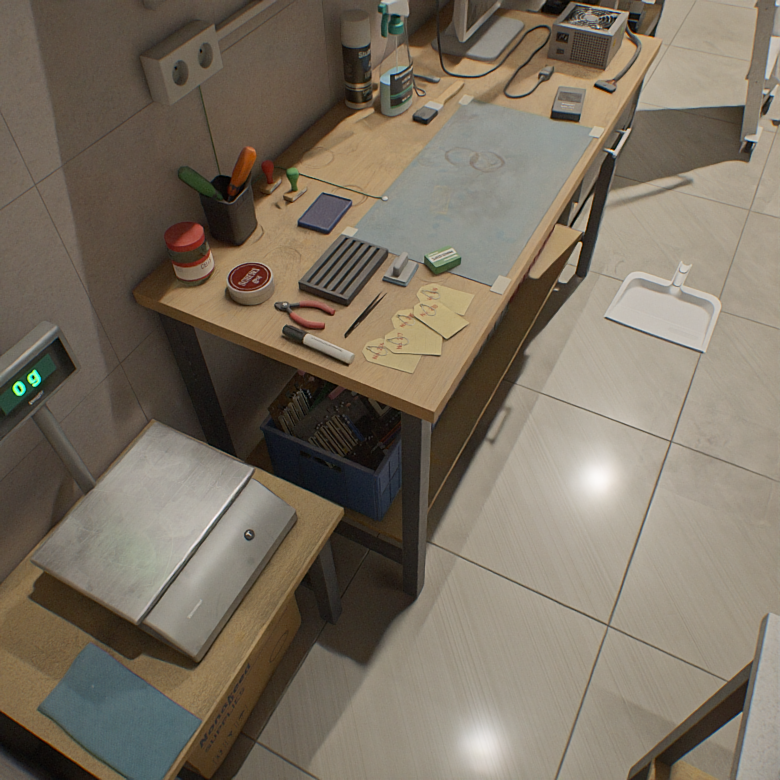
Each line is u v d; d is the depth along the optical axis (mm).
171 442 1297
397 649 1650
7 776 905
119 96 1098
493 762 1495
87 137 1072
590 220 2263
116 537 1176
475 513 1873
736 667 1609
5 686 1129
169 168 1254
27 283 1069
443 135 1570
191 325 1369
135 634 1178
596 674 1606
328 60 1584
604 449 1994
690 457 1971
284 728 1546
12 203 997
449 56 1808
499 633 1669
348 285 1250
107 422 1349
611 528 1837
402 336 1181
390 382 1123
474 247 1324
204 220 1394
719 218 2640
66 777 1494
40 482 1245
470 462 1975
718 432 2023
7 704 1111
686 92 3224
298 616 1645
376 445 1721
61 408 1227
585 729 1533
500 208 1398
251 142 1439
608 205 2704
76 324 1188
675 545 1803
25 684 1130
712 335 2263
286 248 1338
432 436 1801
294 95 1515
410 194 1434
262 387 1856
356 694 1588
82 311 1190
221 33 1225
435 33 1892
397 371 1137
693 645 1643
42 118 992
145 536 1176
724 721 1060
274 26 1373
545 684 1594
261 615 1194
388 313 1221
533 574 1761
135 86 1120
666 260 2497
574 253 2530
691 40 3543
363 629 1682
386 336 1182
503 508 1881
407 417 1168
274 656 1584
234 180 1285
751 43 3510
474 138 1560
